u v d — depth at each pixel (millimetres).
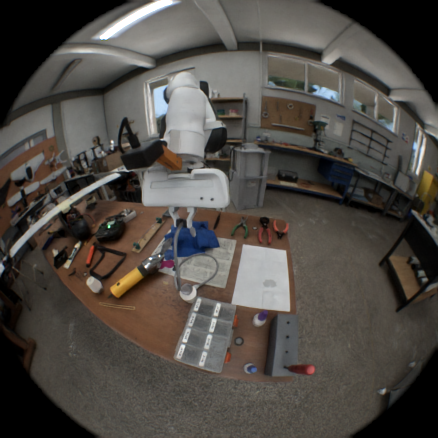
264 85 1832
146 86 2107
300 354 658
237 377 205
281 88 1755
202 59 1598
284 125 2189
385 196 2275
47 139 1139
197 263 467
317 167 2604
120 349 633
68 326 595
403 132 1041
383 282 938
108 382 381
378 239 1507
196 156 253
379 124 1354
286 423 238
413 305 509
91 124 2269
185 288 330
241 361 237
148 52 1164
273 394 457
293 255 1390
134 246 484
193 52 1467
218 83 1964
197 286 389
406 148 1221
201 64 1687
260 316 274
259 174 1878
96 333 667
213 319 293
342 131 1920
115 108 2433
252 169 1770
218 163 3134
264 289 390
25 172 811
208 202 266
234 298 371
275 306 345
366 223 1850
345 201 2485
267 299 364
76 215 553
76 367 338
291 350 206
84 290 332
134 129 2853
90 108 1957
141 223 641
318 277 1155
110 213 725
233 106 2253
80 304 816
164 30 616
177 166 231
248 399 449
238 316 329
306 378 502
